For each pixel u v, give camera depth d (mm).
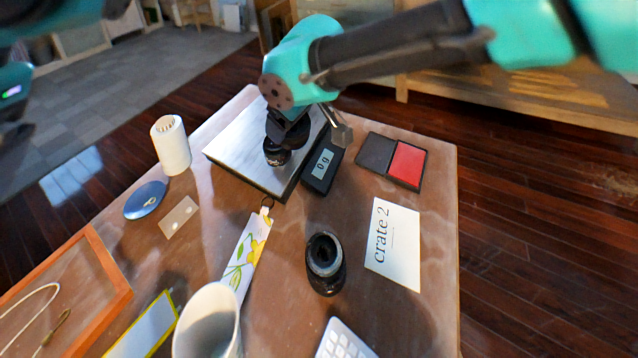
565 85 1475
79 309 404
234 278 424
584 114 1298
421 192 519
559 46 143
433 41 181
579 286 860
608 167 1214
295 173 567
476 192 1185
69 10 162
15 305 418
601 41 130
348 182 559
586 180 1172
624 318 784
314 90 256
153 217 541
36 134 2016
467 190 1198
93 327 378
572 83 1463
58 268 462
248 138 673
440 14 190
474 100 1564
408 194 518
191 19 4037
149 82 2575
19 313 409
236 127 718
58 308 408
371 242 448
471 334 793
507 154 1343
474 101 1565
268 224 497
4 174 205
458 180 1248
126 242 501
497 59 163
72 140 1893
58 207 1389
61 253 481
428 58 197
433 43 182
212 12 4011
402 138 651
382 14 1683
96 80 2769
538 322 799
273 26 2547
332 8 1875
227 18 3685
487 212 1102
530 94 1444
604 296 832
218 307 347
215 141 678
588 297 834
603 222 1016
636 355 720
